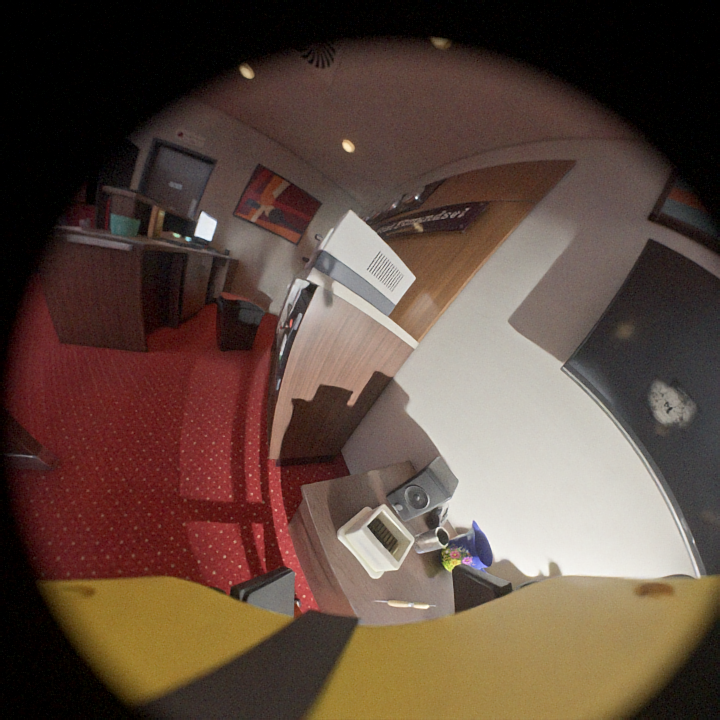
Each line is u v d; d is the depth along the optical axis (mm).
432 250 485
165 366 443
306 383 452
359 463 784
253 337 1085
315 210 1110
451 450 461
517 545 278
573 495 206
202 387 613
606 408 138
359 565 207
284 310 1009
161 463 276
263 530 453
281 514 552
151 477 219
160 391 377
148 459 233
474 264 366
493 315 364
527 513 282
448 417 476
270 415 774
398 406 624
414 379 575
